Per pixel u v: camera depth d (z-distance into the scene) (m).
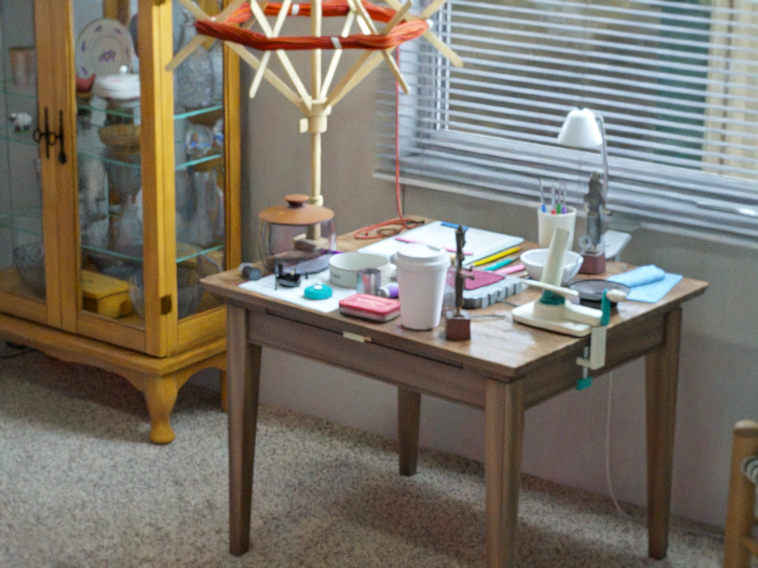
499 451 3.112
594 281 3.343
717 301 3.613
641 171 3.707
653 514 3.552
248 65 4.120
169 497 3.835
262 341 3.413
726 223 3.559
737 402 3.639
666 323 3.423
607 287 3.319
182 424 4.197
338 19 3.956
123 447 4.074
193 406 4.296
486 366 3.054
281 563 3.544
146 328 4.031
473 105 3.778
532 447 3.933
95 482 3.889
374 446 4.085
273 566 3.531
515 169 3.749
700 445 3.707
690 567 3.558
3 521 3.711
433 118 3.976
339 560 3.558
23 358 4.574
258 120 4.140
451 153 3.960
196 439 4.113
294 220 3.407
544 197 3.775
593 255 3.472
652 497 3.543
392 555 3.583
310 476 3.930
